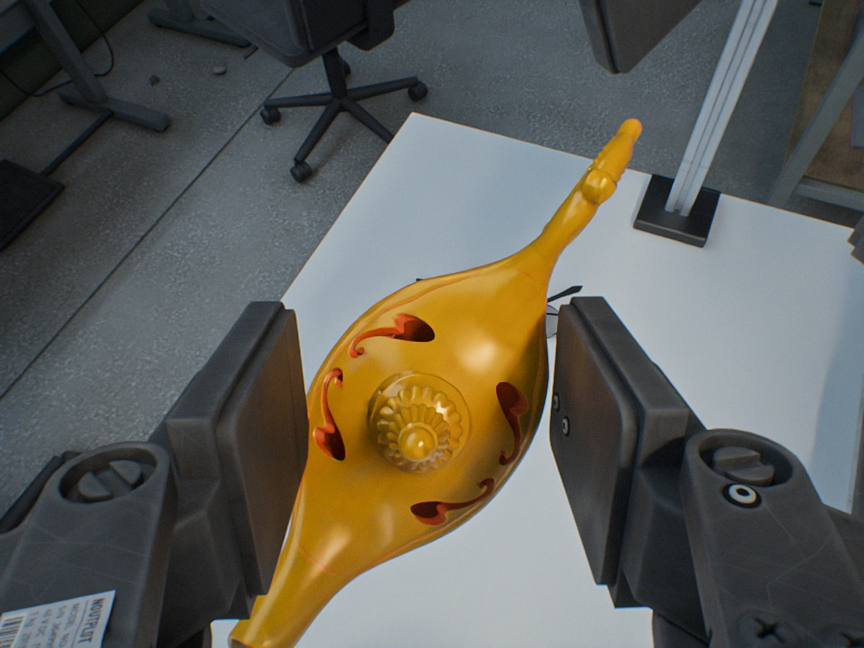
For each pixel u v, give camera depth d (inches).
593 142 72.46
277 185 71.97
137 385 58.99
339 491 4.29
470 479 4.37
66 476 2.46
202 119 79.15
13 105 82.43
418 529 4.38
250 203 70.72
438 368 4.22
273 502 3.40
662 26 4.98
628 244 19.74
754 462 2.60
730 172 68.65
